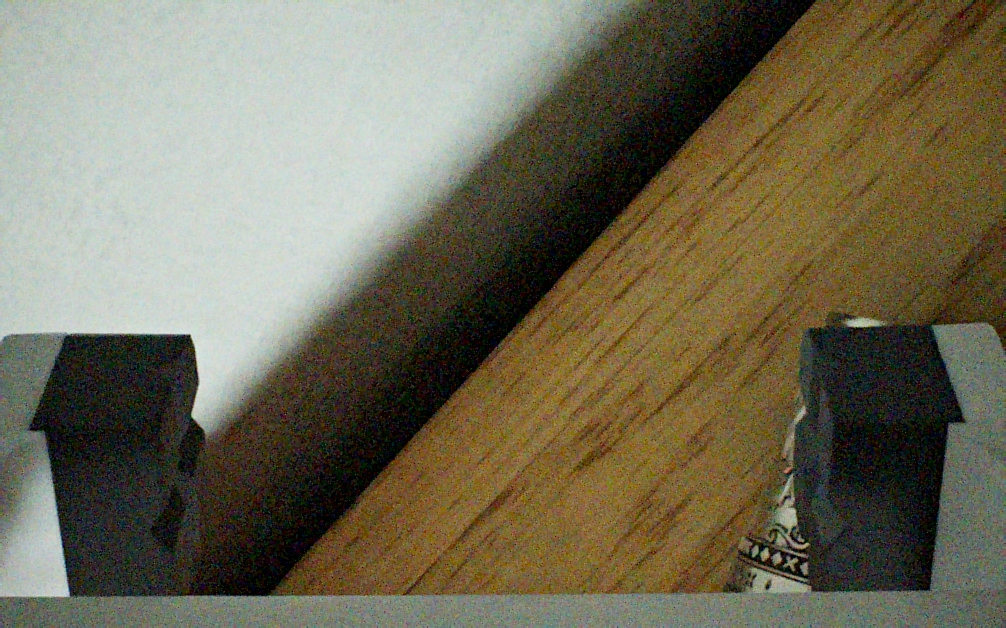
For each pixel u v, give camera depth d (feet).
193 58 0.918
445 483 1.315
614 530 1.254
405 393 1.431
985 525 0.464
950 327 0.508
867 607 0.360
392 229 1.202
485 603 0.365
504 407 1.292
